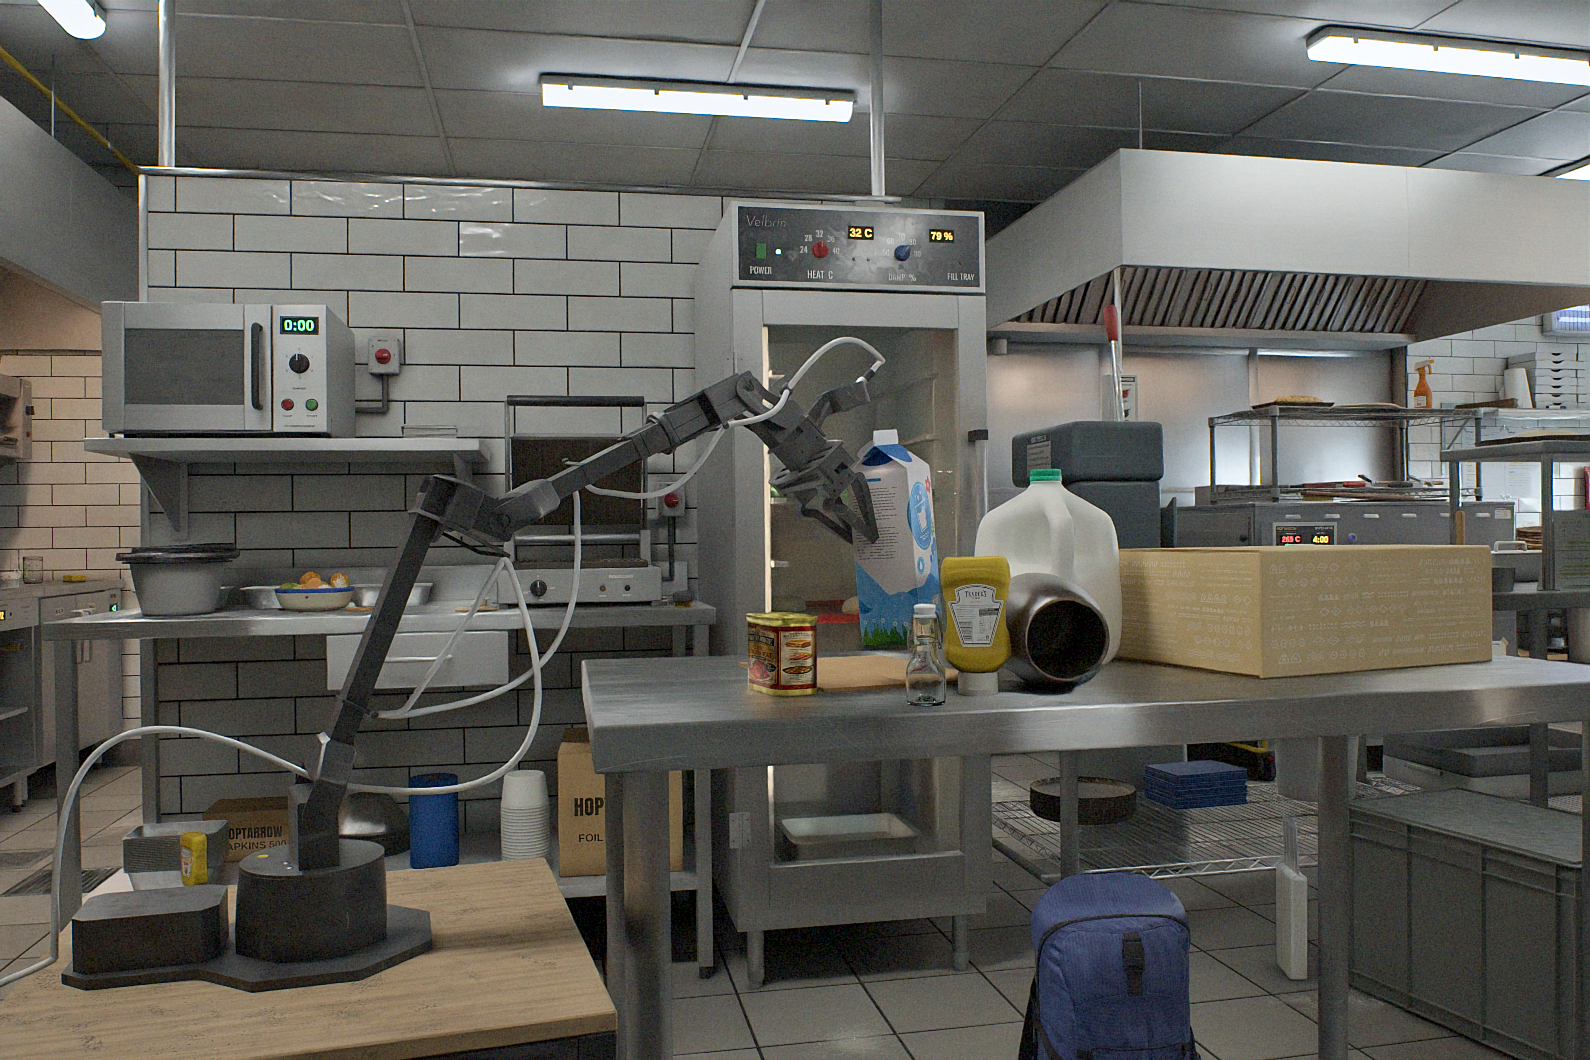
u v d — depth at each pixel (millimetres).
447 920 1134
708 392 1229
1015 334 6280
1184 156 4686
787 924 2765
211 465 3224
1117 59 4567
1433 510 5127
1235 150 5675
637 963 1112
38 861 3926
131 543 5651
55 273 4158
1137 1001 1916
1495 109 5116
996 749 1148
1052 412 6564
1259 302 6363
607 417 3433
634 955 1113
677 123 5233
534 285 3394
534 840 2859
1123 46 4443
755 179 6082
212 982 973
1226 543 5149
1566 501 7082
